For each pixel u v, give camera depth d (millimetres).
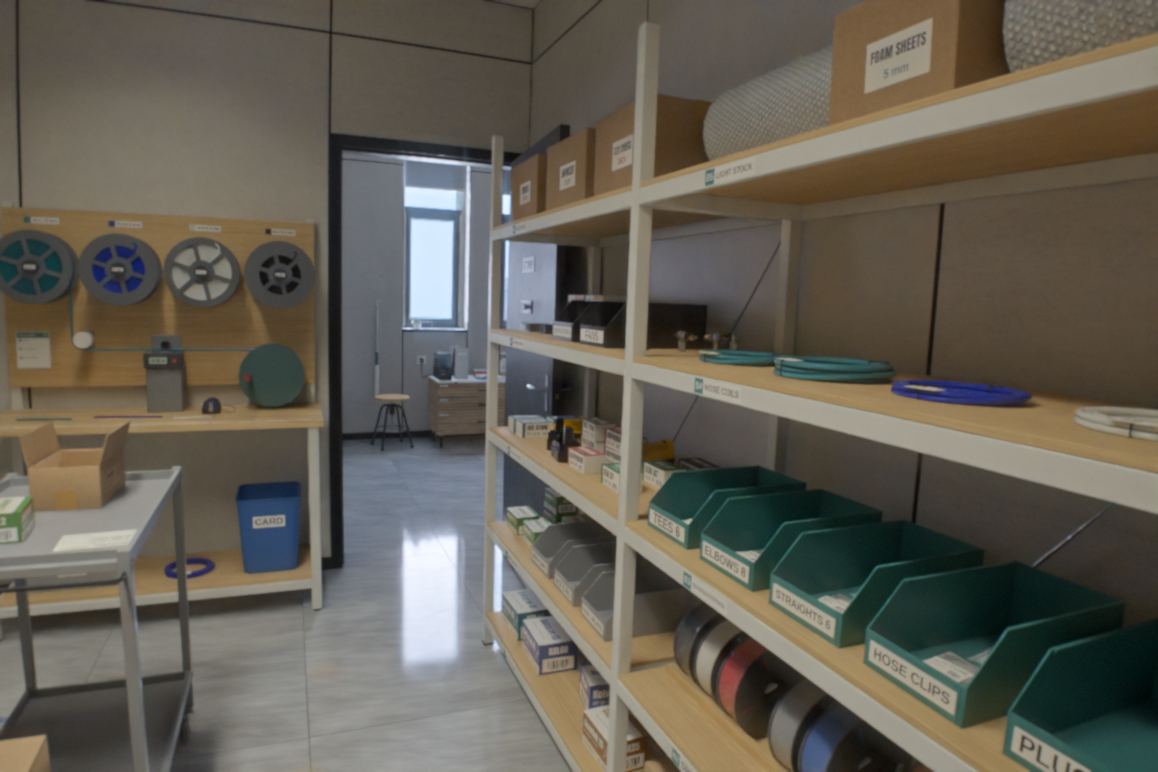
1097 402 1007
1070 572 1109
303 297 3137
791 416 1059
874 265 1497
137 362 3043
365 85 3306
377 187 6474
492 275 2634
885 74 974
